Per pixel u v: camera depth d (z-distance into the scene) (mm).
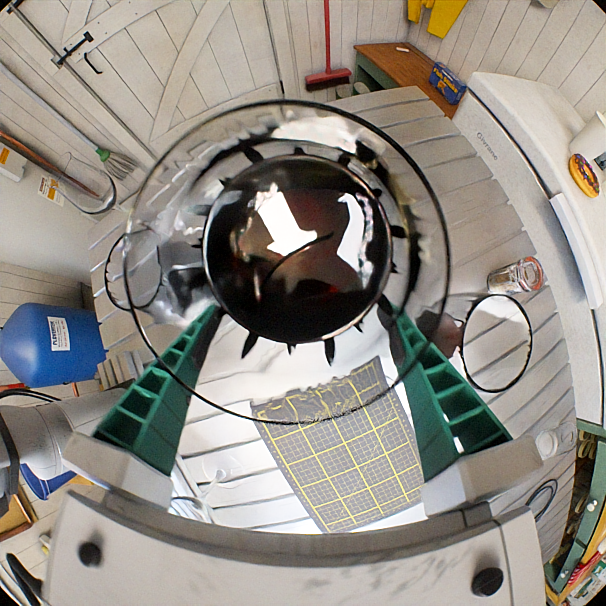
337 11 616
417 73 768
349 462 325
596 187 214
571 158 244
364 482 317
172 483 56
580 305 311
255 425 345
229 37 655
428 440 57
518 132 309
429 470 53
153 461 52
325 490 321
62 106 511
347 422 334
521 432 297
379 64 790
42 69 273
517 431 299
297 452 334
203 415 368
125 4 264
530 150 305
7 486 65
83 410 216
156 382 76
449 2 362
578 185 250
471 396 57
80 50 334
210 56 721
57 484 454
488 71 549
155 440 55
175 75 734
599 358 266
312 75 989
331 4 572
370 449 325
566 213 270
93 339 899
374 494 312
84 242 941
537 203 358
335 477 323
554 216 323
